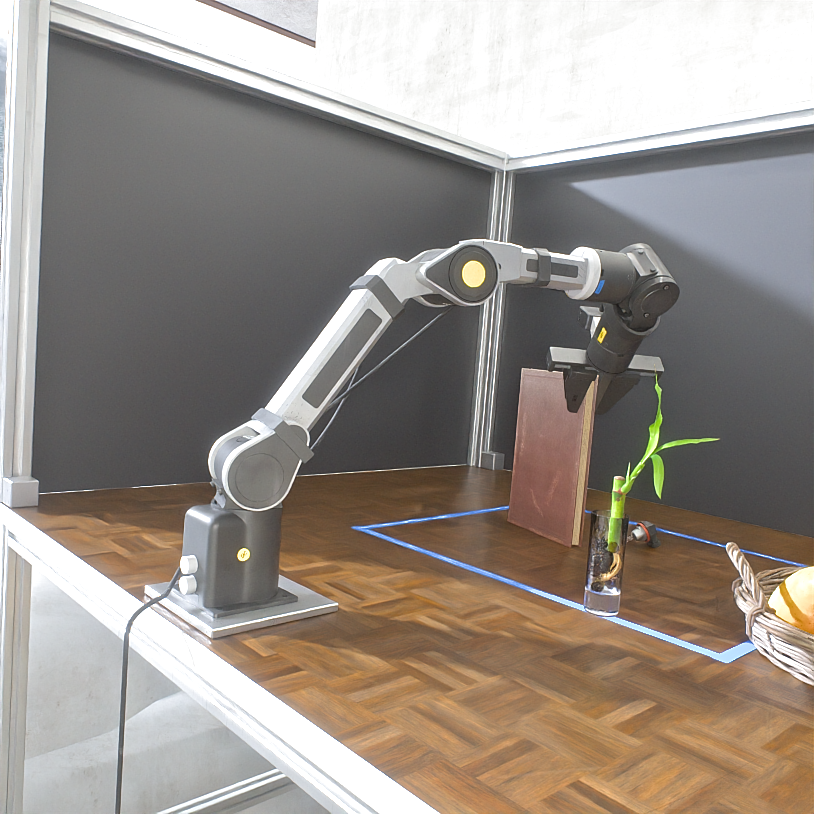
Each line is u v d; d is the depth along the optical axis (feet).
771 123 4.139
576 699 1.925
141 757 4.679
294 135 4.457
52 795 4.306
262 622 2.227
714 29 4.985
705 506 4.540
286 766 1.833
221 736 5.042
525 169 5.421
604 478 5.049
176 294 4.079
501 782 1.525
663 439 4.740
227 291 4.279
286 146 4.430
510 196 5.586
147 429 4.054
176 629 2.188
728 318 4.442
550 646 2.265
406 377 5.269
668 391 4.716
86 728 4.623
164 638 2.244
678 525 4.154
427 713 1.789
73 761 4.470
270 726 1.825
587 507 4.463
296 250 4.555
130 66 3.785
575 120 5.766
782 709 1.960
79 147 3.667
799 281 4.155
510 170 5.485
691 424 4.606
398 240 5.082
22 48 3.338
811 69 4.552
